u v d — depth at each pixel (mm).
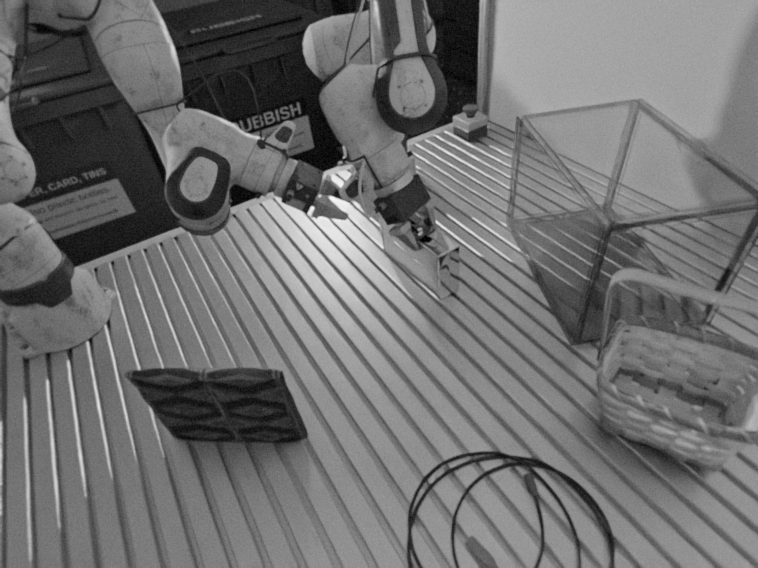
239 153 753
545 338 769
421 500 593
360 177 738
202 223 766
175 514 614
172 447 686
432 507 590
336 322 844
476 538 560
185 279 967
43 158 1305
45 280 784
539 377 715
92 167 1380
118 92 1286
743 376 602
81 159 1354
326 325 836
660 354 652
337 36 858
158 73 728
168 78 744
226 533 591
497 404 688
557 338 776
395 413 693
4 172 633
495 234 985
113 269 1035
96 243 1519
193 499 626
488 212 1040
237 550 574
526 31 1126
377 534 573
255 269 970
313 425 691
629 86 965
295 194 789
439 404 697
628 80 961
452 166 1203
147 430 711
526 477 596
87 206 1438
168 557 576
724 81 814
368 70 721
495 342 773
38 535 610
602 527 551
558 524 574
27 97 1189
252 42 1393
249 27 1443
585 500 576
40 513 632
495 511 580
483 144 1283
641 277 526
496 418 685
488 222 1014
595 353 738
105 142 1359
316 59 877
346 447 661
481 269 906
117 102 1319
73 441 709
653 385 670
